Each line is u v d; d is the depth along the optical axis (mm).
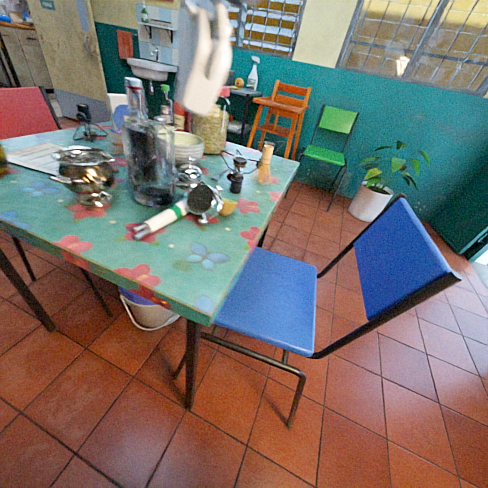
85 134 738
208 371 953
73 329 998
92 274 1237
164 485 688
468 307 1505
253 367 994
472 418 975
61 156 430
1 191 461
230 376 952
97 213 455
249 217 534
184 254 404
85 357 921
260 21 3147
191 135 686
